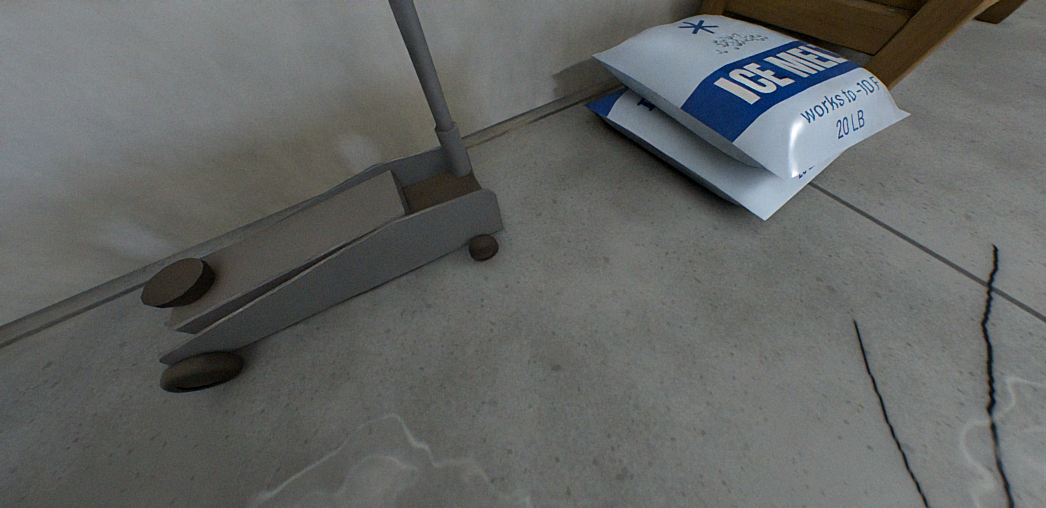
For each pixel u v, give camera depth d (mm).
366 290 432
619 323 384
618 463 299
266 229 368
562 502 284
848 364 342
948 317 368
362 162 560
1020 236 433
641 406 328
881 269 412
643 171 554
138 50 314
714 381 339
